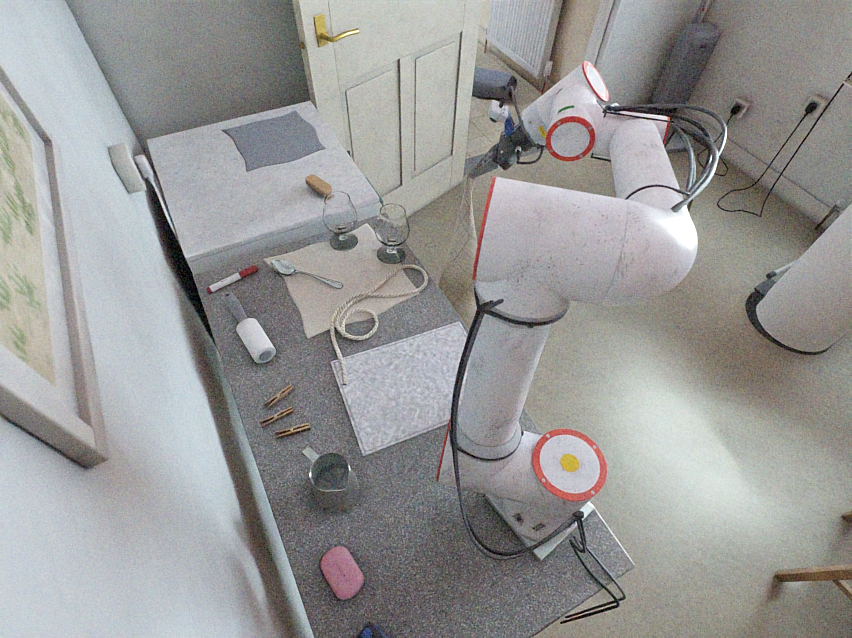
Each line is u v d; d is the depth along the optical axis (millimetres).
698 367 2127
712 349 2186
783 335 2168
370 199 1435
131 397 584
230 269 1266
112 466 454
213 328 1154
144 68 1699
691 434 1938
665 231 476
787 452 1906
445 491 945
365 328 1168
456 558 875
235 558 749
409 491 943
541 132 904
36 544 301
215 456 909
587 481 734
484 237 486
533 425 1033
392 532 897
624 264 471
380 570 859
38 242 475
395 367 1102
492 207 484
